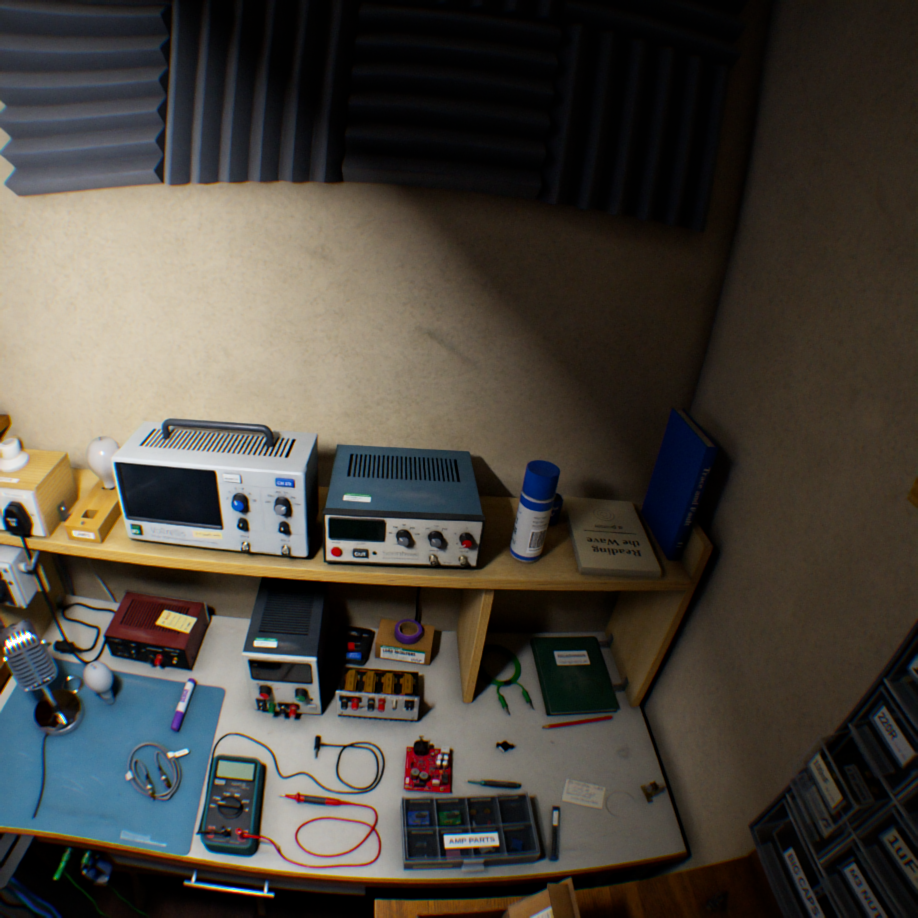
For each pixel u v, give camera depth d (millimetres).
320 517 972
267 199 823
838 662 591
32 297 844
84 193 769
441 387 1009
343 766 927
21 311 853
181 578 1184
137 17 612
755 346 844
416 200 846
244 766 853
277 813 819
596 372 1014
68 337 893
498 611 1287
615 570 915
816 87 614
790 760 640
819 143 629
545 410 1045
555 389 1025
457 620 1292
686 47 705
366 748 966
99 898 1099
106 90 665
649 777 954
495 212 864
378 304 926
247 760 865
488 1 664
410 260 894
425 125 776
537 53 715
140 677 1004
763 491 810
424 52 699
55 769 770
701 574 979
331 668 1125
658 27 676
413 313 939
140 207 799
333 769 918
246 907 1172
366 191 832
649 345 994
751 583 819
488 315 949
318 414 1016
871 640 539
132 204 794
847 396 624
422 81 721
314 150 778
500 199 854
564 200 839
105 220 800
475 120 761
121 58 645
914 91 463
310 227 853
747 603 823
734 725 799
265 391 986
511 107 764
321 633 1022
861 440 596
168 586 1194
